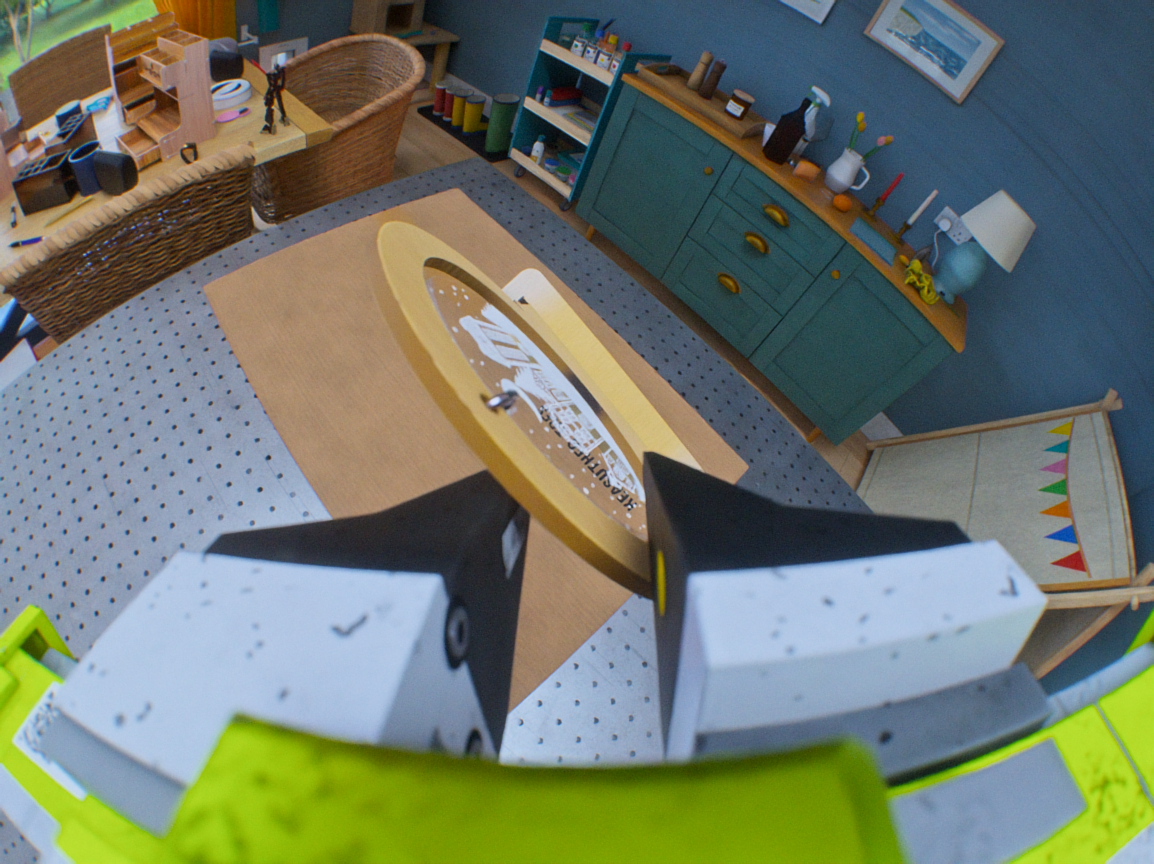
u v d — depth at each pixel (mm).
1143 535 1011
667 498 71
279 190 1184
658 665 72
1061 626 937
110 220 443
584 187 1916
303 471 443
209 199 583
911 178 1391
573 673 430
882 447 1934
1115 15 440
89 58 813
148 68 614
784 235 1486
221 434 433
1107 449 991
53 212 589
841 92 1376
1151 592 570
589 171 2015
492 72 2328
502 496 75
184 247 615
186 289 498
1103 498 890
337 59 1348
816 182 1471
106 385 403
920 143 1291
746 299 1726
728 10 1428
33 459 326
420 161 2152
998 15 793
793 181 1385
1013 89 925
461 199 722
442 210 695
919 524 51
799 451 665
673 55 1699
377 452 478
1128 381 1063
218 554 52
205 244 653
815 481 646
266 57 1854
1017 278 1280
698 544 53
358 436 480
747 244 1607
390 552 54
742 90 1622
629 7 1656
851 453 1996
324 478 447
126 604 316
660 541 71
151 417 410
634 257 1962
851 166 1401
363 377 515
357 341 536
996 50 874
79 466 351
